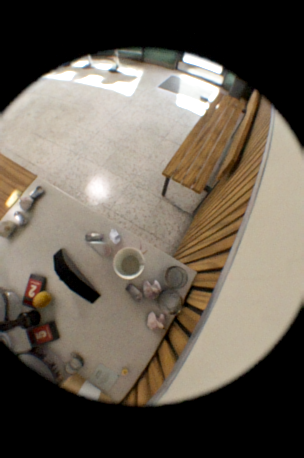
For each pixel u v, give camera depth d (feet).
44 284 1.639
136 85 7.728
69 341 1.481
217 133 4.569
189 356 0.971
